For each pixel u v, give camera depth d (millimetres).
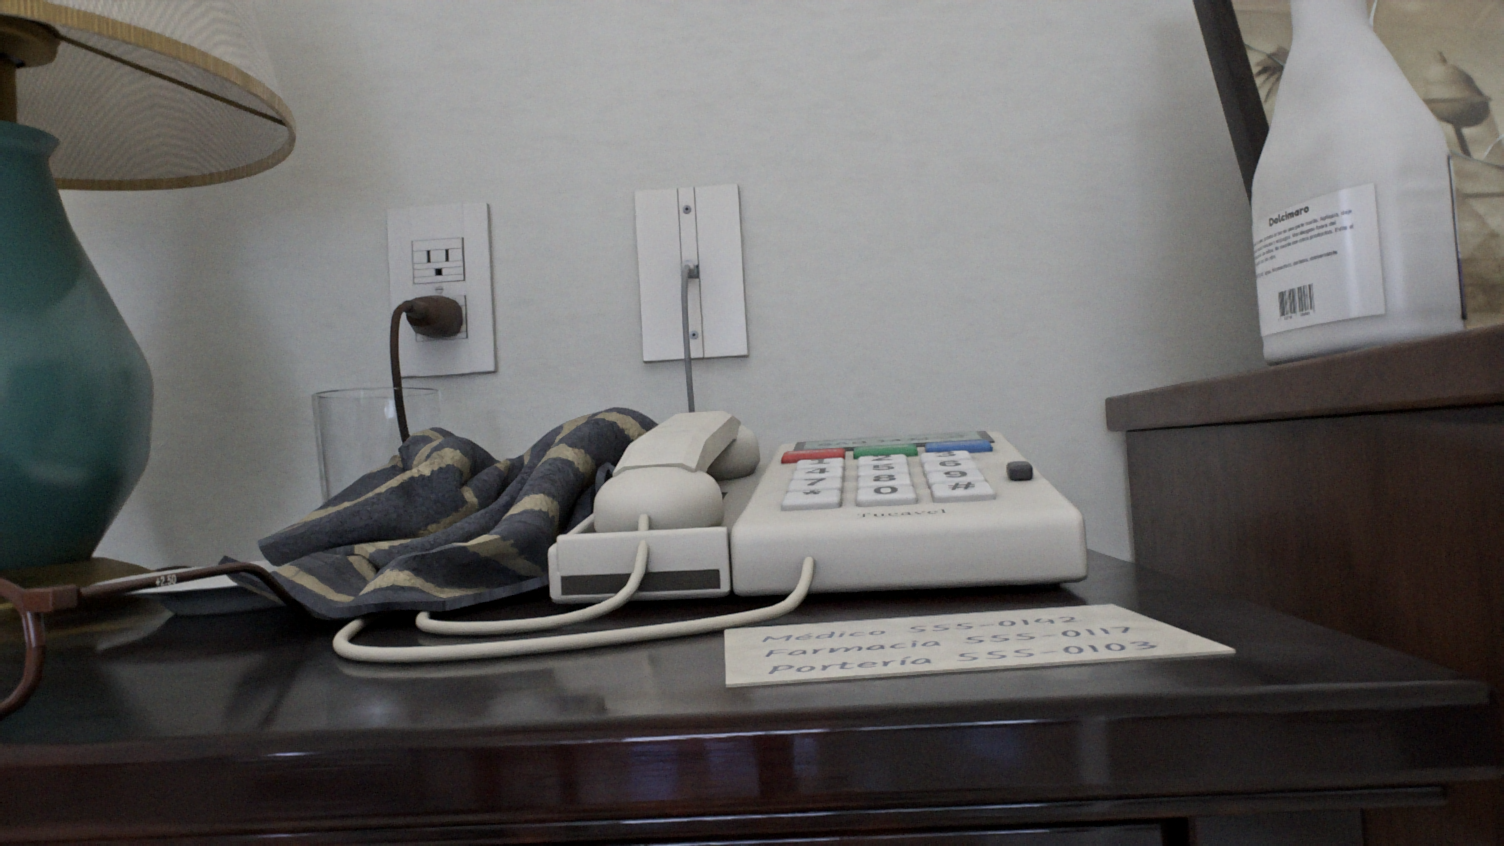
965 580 351
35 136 500
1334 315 379
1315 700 202
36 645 235
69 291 486
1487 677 297
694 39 658
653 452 407
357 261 664
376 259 663
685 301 600
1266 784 202
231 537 661
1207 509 497
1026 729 204
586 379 652
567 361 654
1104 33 643
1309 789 203
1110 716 204
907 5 651
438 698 240
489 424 655
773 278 649
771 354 647
